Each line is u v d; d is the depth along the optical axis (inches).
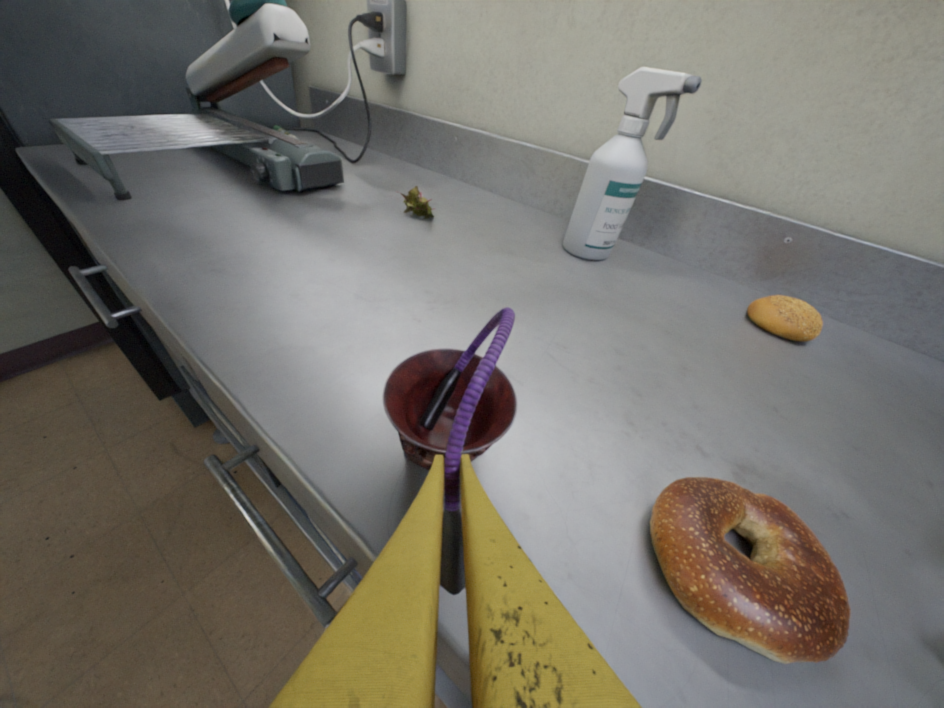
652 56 17.95
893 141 14.30
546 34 20.45
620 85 15.63
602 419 10.57
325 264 15.59
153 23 25.19
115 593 32.26
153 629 30.71
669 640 6.50
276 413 9.30
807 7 14.07
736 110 16.93
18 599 30.89
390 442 9.06
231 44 19.30
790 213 17.46
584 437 9.96
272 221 18.35
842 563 8.01
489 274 16.77
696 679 6.10
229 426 32.49
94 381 50.09
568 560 7.39
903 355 15.89
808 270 17.66
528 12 20.48
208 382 10.88
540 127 23.23
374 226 19.44
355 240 17.80
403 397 8.10
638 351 13.48
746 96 16.48
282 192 21.75
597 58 19.47
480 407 8.82
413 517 3.45
